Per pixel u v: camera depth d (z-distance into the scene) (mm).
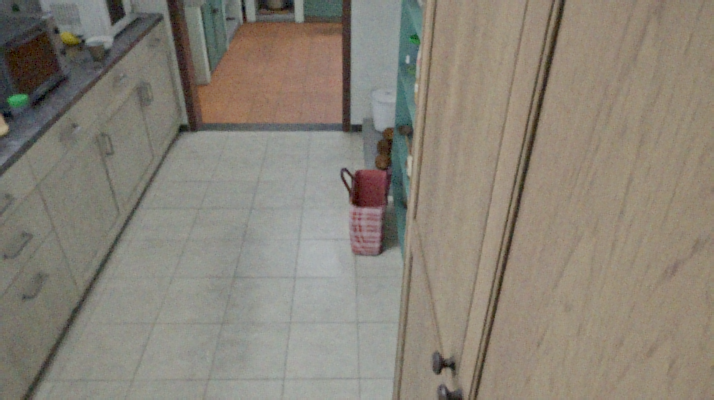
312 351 2234
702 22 252
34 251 1994
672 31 275
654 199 291
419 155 1145
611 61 337
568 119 402
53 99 2261
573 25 393
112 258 2723
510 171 516
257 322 2367
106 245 2602
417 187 1188
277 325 2353
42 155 2048
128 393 2057
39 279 2026
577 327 387
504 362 562
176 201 3161
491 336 611
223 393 2060
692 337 260
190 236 2881
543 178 452
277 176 3408
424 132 1110
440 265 930
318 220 3013
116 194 2717
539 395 462
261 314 2407
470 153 710
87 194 2425
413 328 1288
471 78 704
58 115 2164
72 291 2274
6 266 1828
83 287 2370
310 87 4659
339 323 2366
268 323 2363
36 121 2082
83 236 2387
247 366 2167
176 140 3809
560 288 417
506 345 555
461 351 731
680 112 269
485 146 606
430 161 1034
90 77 2476
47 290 2081
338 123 4061
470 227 711
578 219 385
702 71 252
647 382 298
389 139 3508
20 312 1907
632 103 313
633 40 312
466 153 733
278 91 4578
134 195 2953
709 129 247
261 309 2433
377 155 3401
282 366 2169
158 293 2514
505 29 531
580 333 382
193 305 2451
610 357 339
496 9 589
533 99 461
